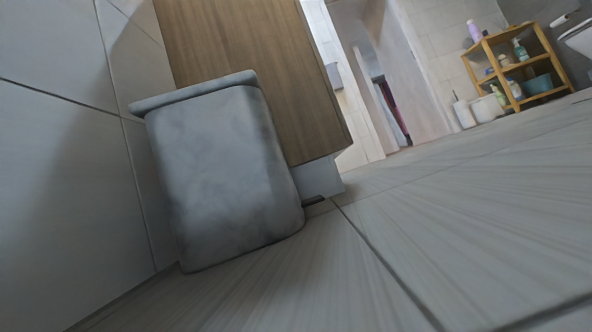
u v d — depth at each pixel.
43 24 0.285
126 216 0.309
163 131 0.283
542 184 0.164
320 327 0.095
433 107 2.322
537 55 2.075
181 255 0.267
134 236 0.310
